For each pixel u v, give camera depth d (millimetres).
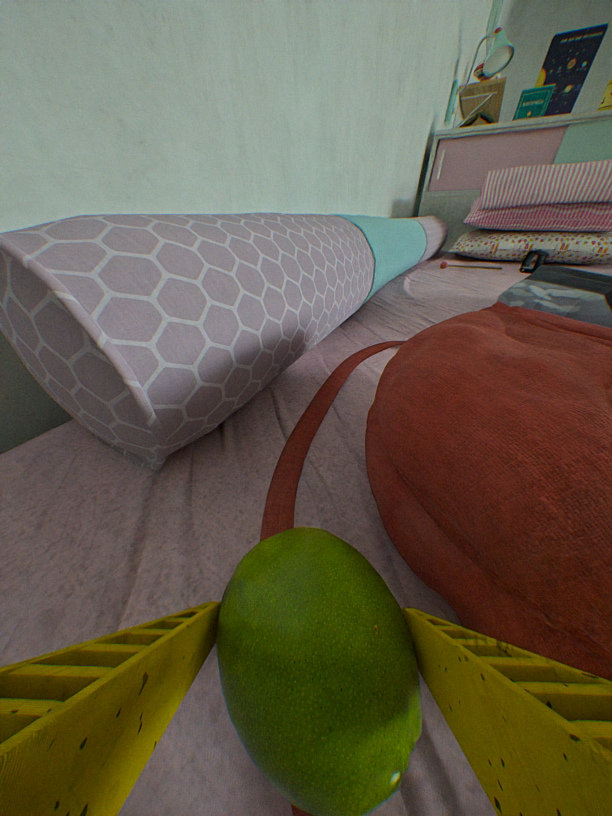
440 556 95
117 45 211
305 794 52
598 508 60
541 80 2643
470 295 553
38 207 199
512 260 933
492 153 1053
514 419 76
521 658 50
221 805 74
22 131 182
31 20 172
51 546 132
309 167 471
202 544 133
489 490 74
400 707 58
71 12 185
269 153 381
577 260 837
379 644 62
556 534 62
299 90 396
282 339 193
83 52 196
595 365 99
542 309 367
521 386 88
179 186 284
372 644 62
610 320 299
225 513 147
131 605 111
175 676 58
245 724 58
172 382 124
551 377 88
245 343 156
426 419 96
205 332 132
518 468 69
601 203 751
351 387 256
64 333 107
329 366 291
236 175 343
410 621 78
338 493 159
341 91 489
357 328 389
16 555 128
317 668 57
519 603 79
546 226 825
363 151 636
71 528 140
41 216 201
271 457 182
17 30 169
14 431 224
